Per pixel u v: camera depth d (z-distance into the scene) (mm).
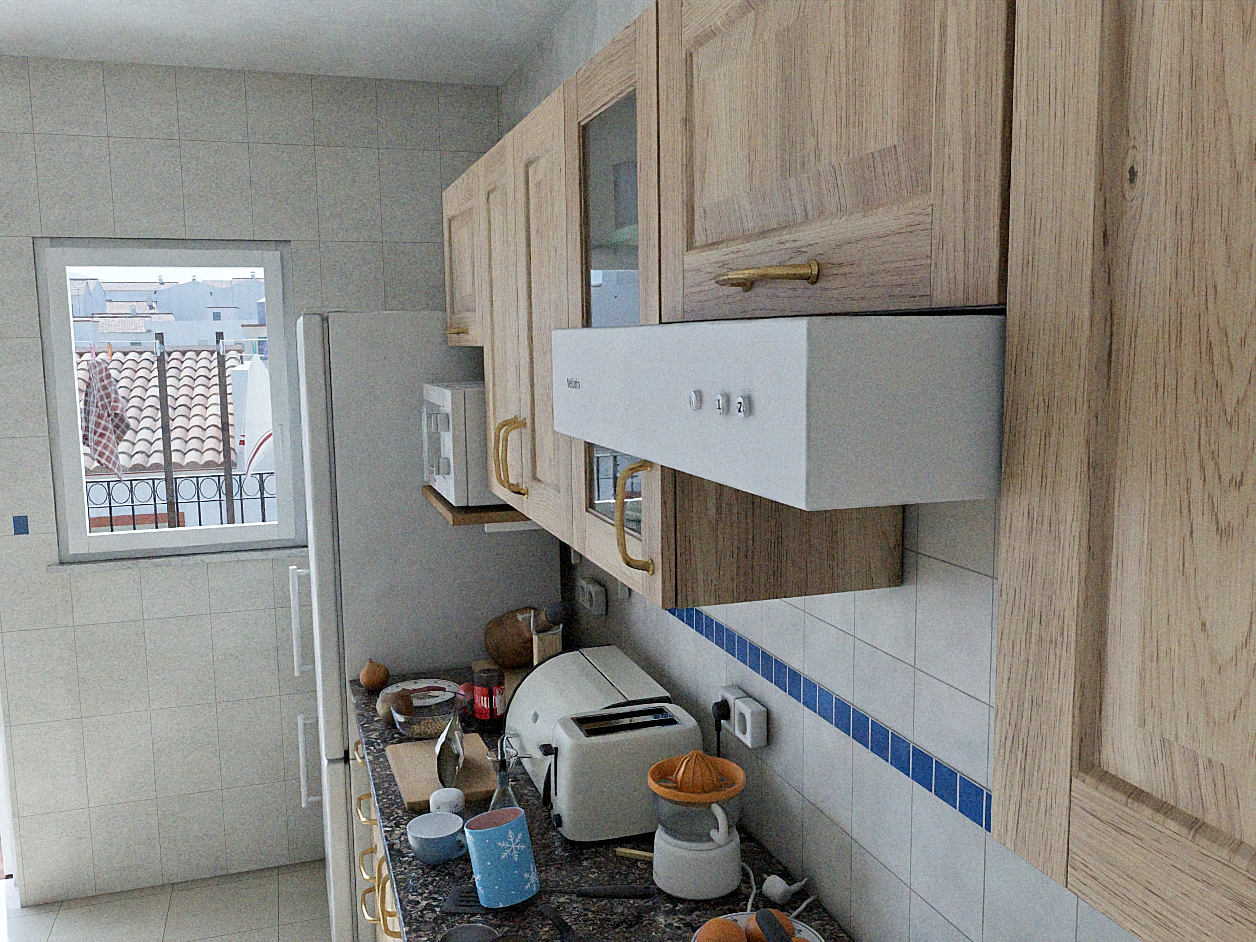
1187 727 526
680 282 1146
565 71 2780
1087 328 575
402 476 2738
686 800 1608
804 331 610
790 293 904
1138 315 547
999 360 650
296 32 2894
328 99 3370
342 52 3100
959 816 1275
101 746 3376
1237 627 496
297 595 3223
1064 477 598
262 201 3342
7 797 3453
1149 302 538
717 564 1275
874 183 780
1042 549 619
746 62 964
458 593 2821
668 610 2210
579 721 1913
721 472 737
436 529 2783
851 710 1503
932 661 1312
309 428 2653
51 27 2817
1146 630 548
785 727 1716
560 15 2774
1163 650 538
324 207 3403
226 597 3445
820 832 1619
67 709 3332
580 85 1467
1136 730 560
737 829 1882
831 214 846
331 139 3386
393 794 2047
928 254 711
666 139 1163
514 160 1879
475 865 1616
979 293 662
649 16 1193
